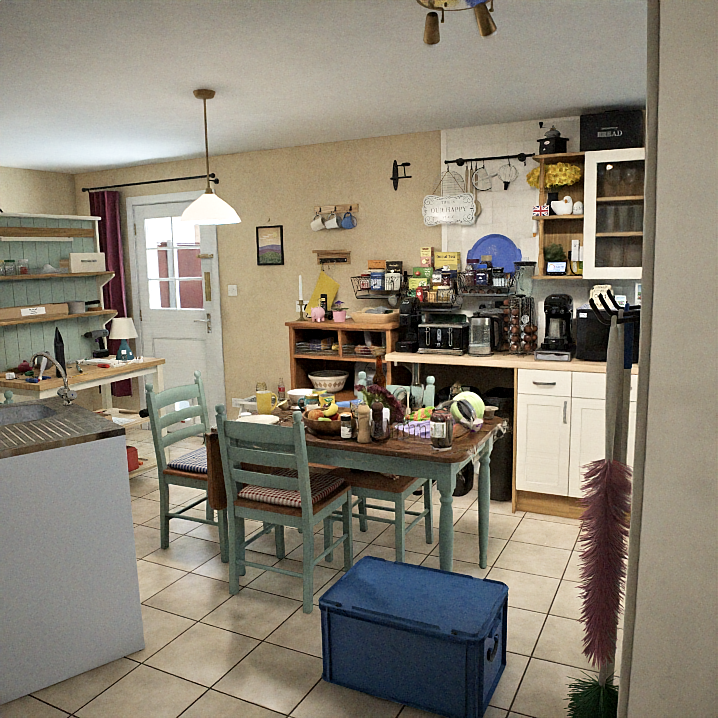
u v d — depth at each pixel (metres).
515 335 3.790
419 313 4.131
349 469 3.302
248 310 5.220
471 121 4.043
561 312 3.624
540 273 3.877
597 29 2.365
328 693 2.259
